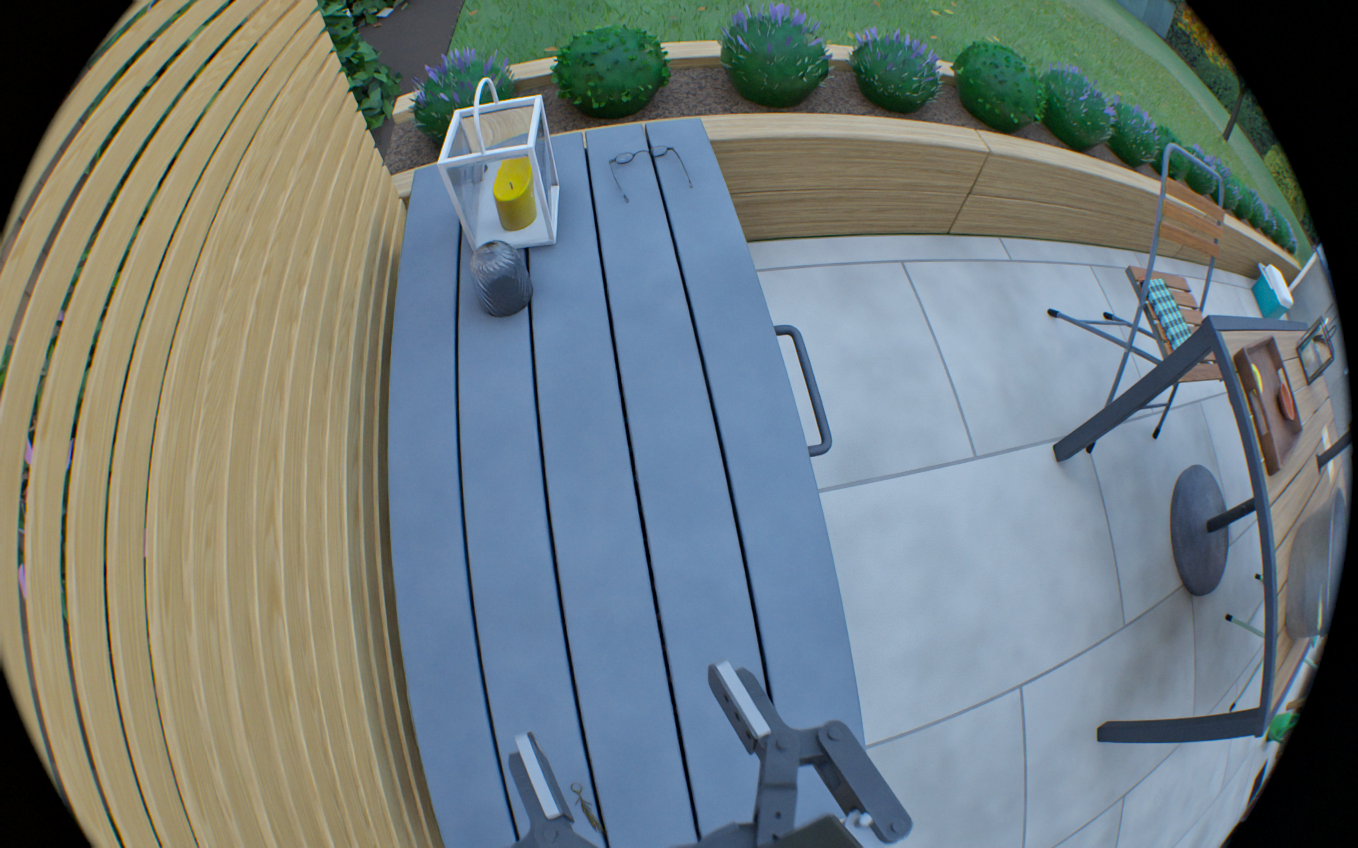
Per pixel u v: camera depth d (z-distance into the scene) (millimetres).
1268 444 490
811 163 1232
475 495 713
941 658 1142
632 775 598
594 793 599
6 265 92
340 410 780
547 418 746
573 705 628
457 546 692
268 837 337
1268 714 328
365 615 758
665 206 878
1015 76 1045
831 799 578
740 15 1042
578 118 1227
